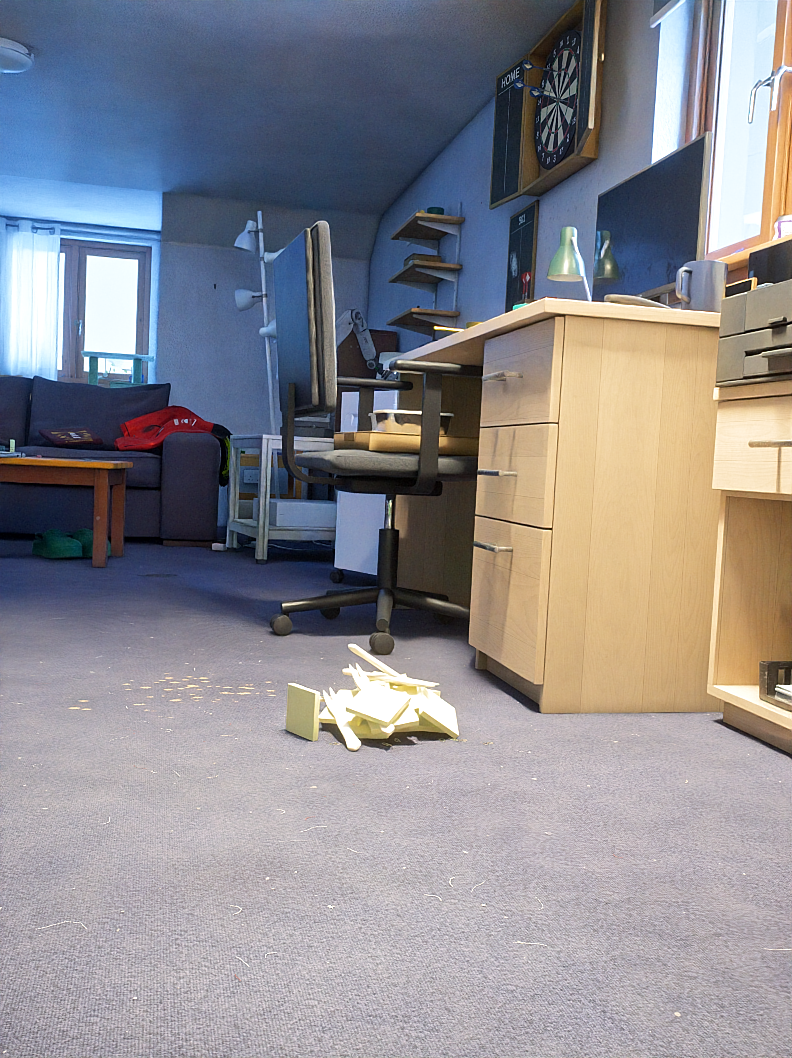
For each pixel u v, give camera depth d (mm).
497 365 2083
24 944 898
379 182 5860
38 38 4040
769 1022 830
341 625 2703
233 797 1306
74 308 7829
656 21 2912
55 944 900
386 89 4397
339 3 3595
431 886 1061
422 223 4818
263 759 1476
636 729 1755
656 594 1868
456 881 1077
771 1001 863
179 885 1034
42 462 3678
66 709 1704
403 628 2703
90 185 6258
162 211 6446
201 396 6775
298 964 885
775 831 1280
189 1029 778
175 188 6219
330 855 1131
